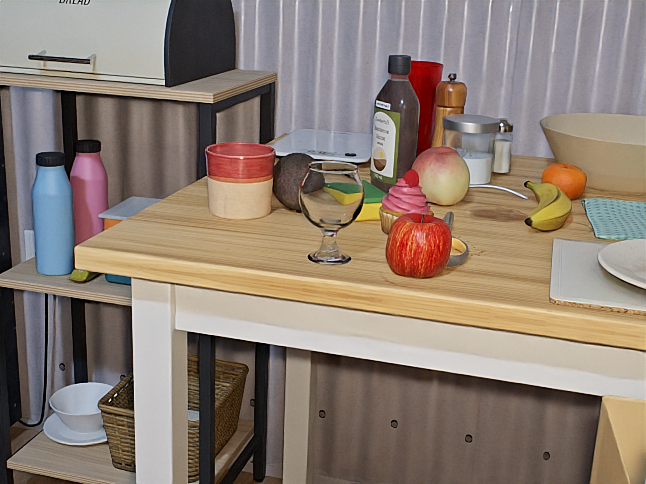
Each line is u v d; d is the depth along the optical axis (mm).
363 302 912
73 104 1786
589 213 1190
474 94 1588
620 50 1498
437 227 914
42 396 2042
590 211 1195
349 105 1655
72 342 1975
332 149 1461
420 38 1599
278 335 1015
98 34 1432
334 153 1429
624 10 1481
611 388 924
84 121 1833
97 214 1707
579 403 1692
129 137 1795
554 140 1339
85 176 1679
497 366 952
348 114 1661
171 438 1082
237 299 1016
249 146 1163
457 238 1026
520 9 1535
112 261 981
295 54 1670
